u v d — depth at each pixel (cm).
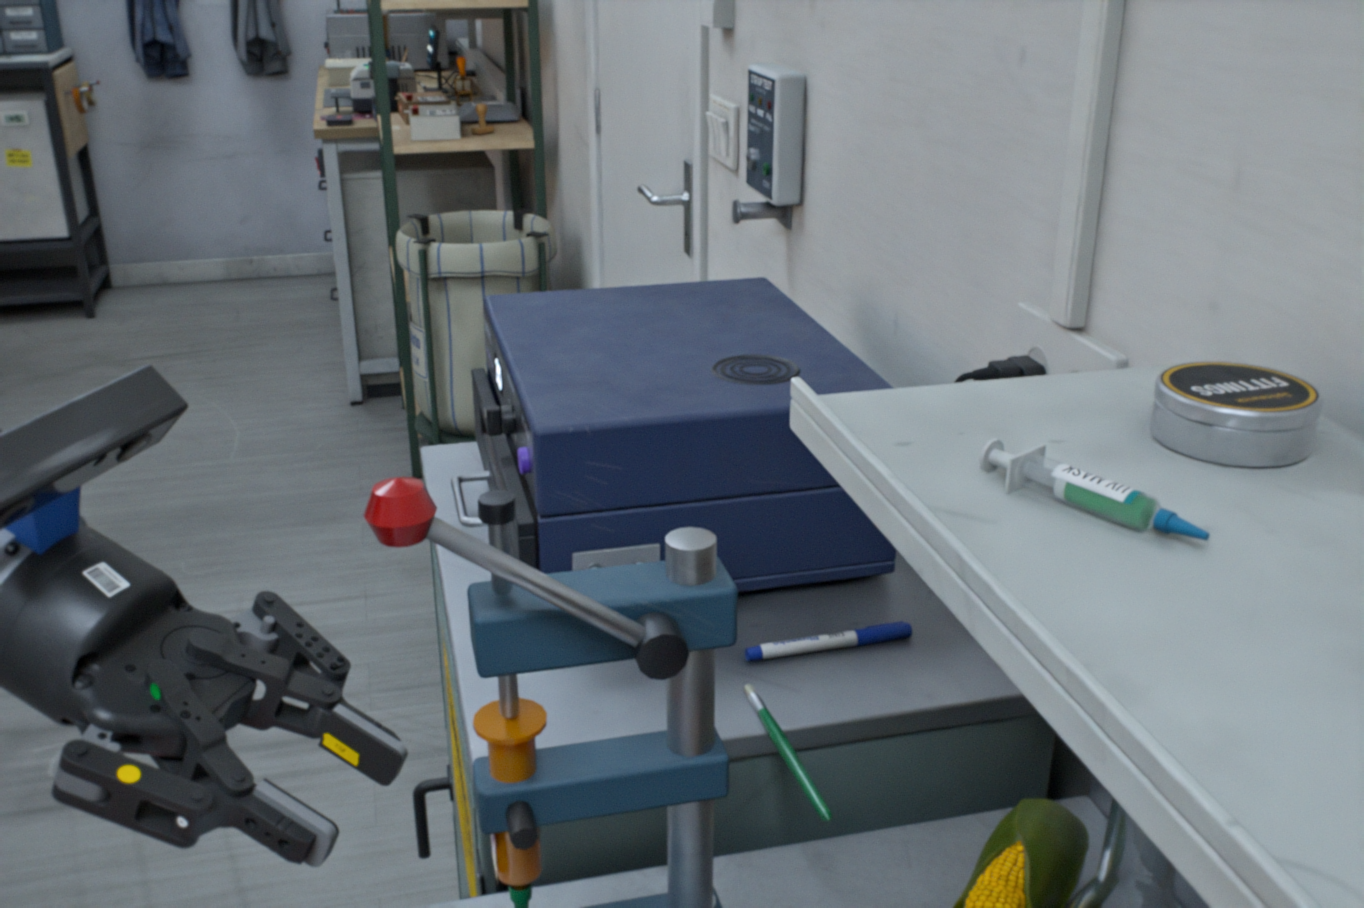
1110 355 90.6
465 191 398.5
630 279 260.4
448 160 408.3
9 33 471.8
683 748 68.6
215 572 308.5
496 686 96.3
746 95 171.5
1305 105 71.1
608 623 61.1
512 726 65.9
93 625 53.0
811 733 92.0
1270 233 74.8
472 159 409.8
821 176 146.6
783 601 108.0
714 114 184.2
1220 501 61.9
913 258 124.0
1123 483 63.8
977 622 53.5
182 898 207.2
